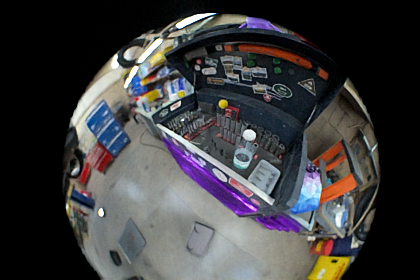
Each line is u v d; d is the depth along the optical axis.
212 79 0.467
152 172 1.520
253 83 0.359
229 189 0.454
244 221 1.168
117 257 0.535
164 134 0.542
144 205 1.230
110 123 1.088
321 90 0.126
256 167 0.401
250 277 0.750
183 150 0.508
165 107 0.501
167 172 1.518
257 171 0.419
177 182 1.433
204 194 1.349
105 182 1.382
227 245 1.020
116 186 1.354
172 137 0.470
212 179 0.479
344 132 0.253
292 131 0.403
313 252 0.689
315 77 0.098
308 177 0.383
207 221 1.174
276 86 0.292
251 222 1.157
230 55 0.228
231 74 0.363
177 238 1.042
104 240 0.637
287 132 0.431
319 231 0.811
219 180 0.476
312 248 0.754
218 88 0.538
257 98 0.450
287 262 0.787
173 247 0.971
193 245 0.932
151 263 0.770
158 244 0.962
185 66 0.346
